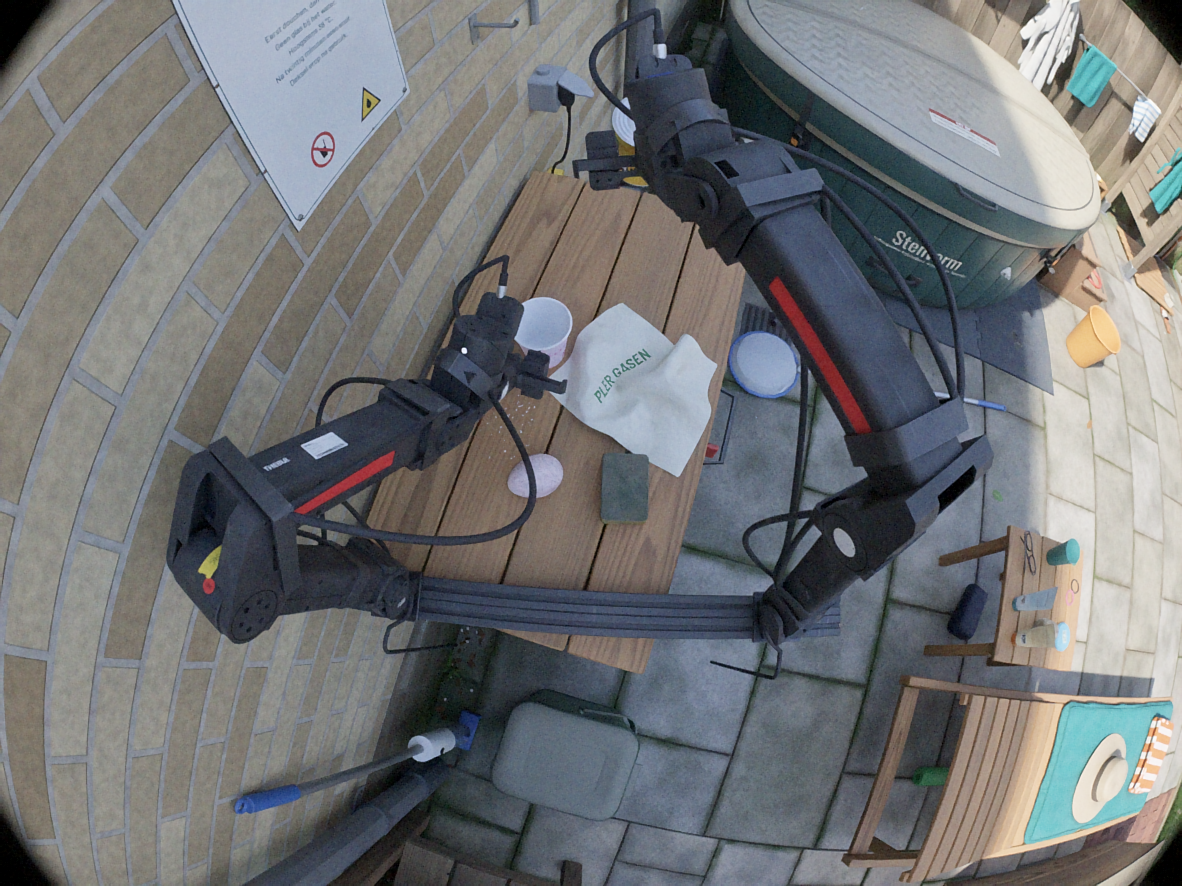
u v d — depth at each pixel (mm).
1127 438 1770
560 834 1322
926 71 1463
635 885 1257
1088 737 1042
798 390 1814
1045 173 1303
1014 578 1167
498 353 523
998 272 1575
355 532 315
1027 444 1753
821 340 297
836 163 1538
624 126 504
